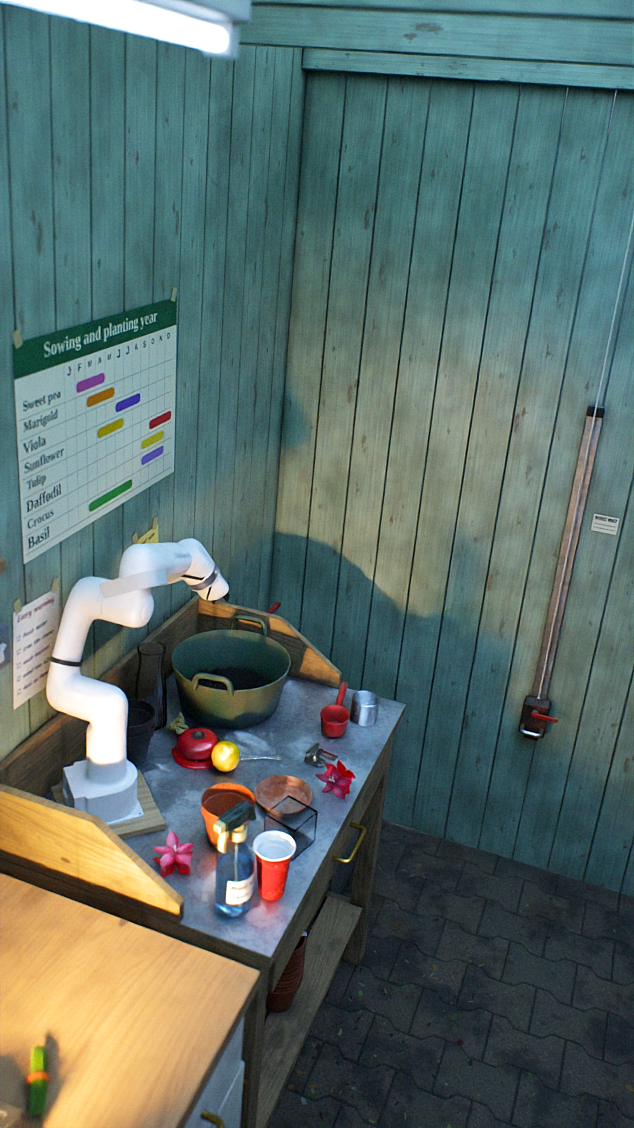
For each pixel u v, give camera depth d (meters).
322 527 3.007
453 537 2.862
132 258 1.936
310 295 2.771
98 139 1.744
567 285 2.509
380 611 3.033
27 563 1.805
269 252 2.585
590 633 2.805
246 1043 1.770
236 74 2.197
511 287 2.562
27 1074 1.380
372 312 2.722
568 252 2.482
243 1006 1.525
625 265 2.444
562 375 2.590
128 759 2.098
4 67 1.479
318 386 2.856
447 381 2.709
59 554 1.904
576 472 2.649
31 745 1.909
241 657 2.492
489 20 1.778
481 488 2.777
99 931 1.633
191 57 1.995
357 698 2.383
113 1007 1.496
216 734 2.186
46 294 1.691
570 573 2.751
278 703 2.404
